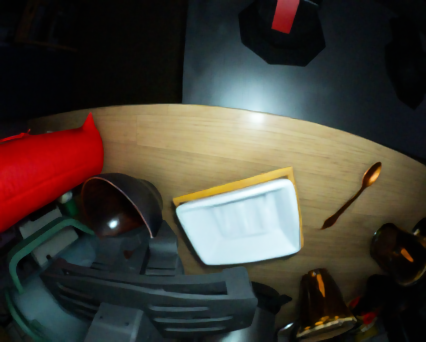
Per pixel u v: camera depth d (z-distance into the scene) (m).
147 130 0.185
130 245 0.108
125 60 1.030
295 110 0.300
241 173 0.173
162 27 0.872
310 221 0.168
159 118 0.176
